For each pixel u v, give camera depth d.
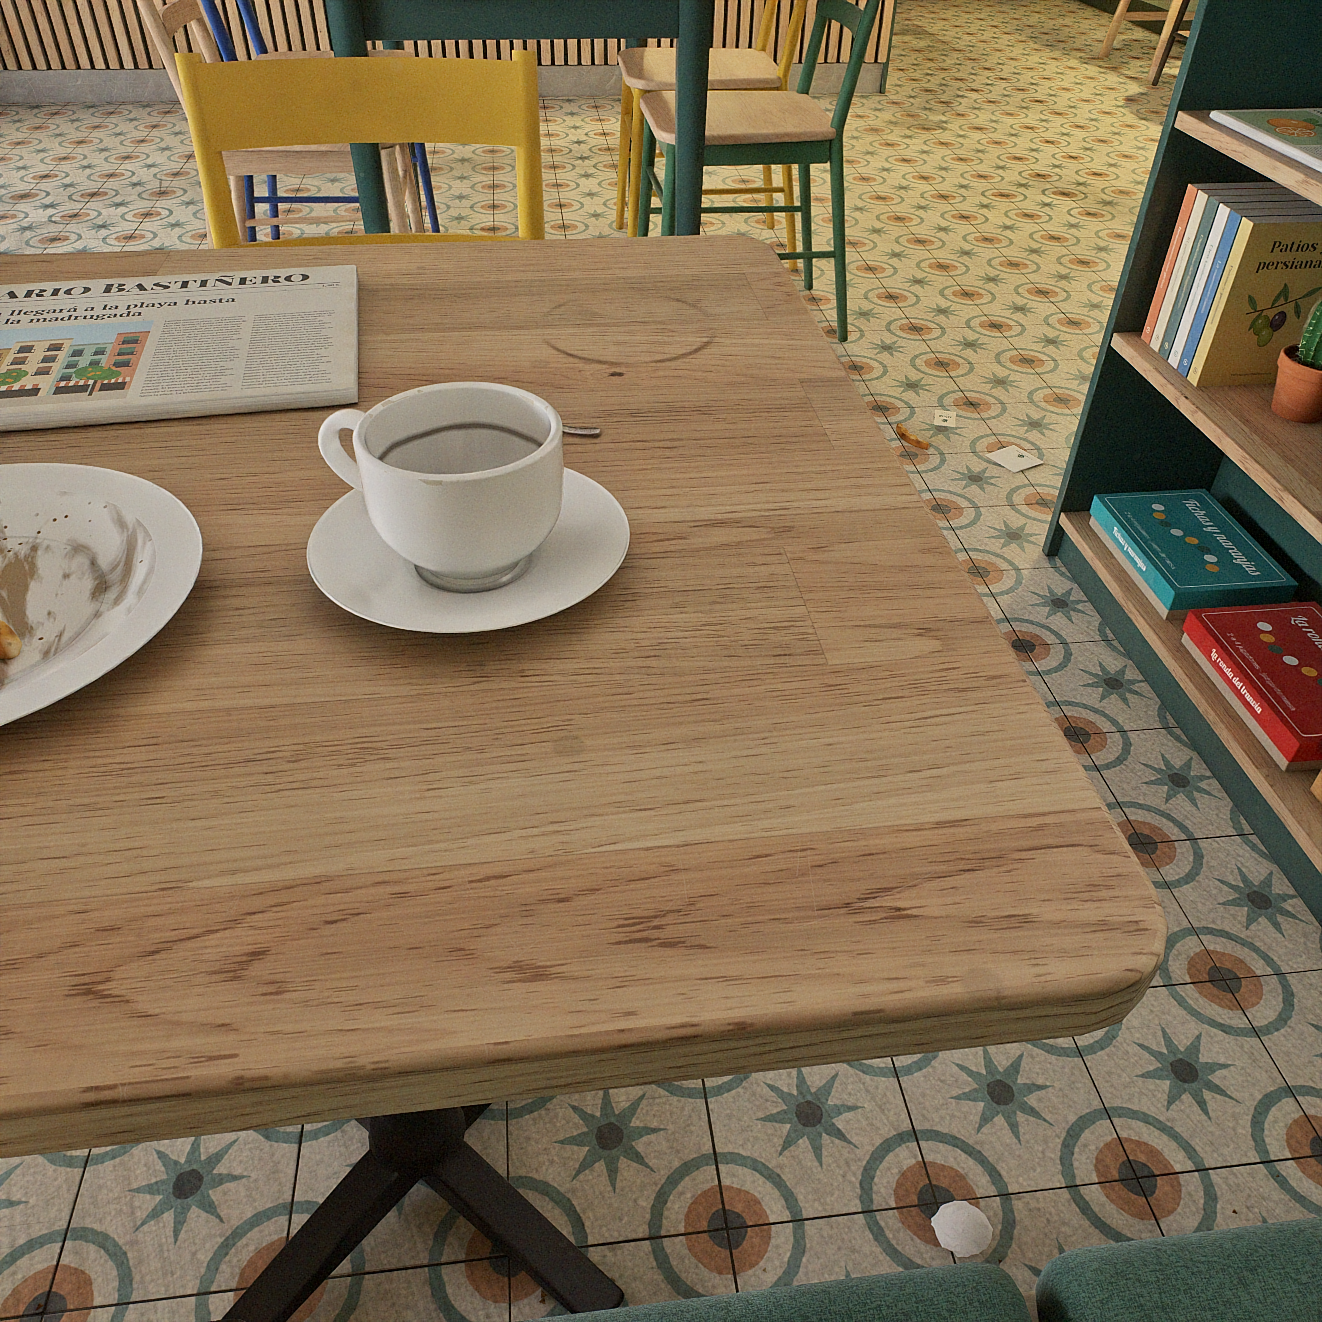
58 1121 0.308
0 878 0.362
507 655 0.456
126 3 3.946
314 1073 0.312
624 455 0.588
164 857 0.370
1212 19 1.350
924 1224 1.008
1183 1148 1.067
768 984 0.335
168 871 0.365
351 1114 0.326
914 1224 1.007
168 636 0.462
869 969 0.340
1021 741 0.421
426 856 0.372
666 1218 1.008
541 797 0.394
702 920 0.353
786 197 2.781
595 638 0.466
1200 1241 0.546
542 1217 0.967
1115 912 0.359
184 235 3.026
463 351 0.688
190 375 0.630
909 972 0.339
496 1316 0.942
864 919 0.355
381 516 0.450
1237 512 1.749
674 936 0.348
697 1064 0.334
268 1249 0.981
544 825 0.384
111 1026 0.321
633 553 0.516
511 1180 1.033
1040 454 2.141
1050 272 2.915
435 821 0.384
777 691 0.441
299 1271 0.929
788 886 0.365
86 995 0.328
